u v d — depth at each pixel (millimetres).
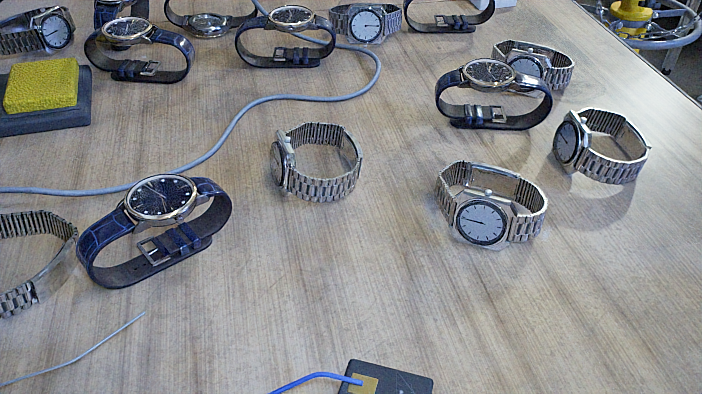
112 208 395
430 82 523
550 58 534
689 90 2283
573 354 315
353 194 409
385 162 436
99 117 475
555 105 497
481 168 404
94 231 323
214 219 369
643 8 1538
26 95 452
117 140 452
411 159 439
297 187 389
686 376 306
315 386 298
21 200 400
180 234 362
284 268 357
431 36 590
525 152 448
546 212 398
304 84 518
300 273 354
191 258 362
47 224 365
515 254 368
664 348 318
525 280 352
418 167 432
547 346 318
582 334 324
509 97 506
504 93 511
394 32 596
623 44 583
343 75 531
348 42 578
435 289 346
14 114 451
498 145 454
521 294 344
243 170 427
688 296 345
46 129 456
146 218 321
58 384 298
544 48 536
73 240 346
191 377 301
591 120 460
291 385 279
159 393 294
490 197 355
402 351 314
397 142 455
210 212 373
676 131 471
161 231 379
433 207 400
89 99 478
